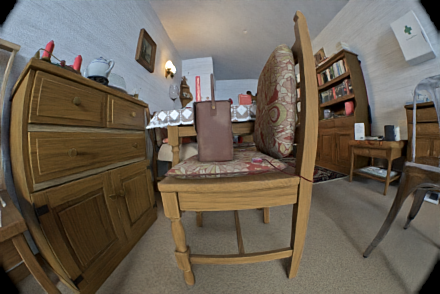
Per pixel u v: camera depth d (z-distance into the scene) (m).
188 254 0.376
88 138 0.392
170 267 0.472
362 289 0.151
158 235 0.712
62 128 0.284
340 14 1.090
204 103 0.430
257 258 0.365
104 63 0.483
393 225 0.326
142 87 1.467
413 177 0.167
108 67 0.514
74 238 0.245
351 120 1.307
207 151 0.438
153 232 0.737
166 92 2.229
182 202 0.363
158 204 1.155
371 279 0.161
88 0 0.380
